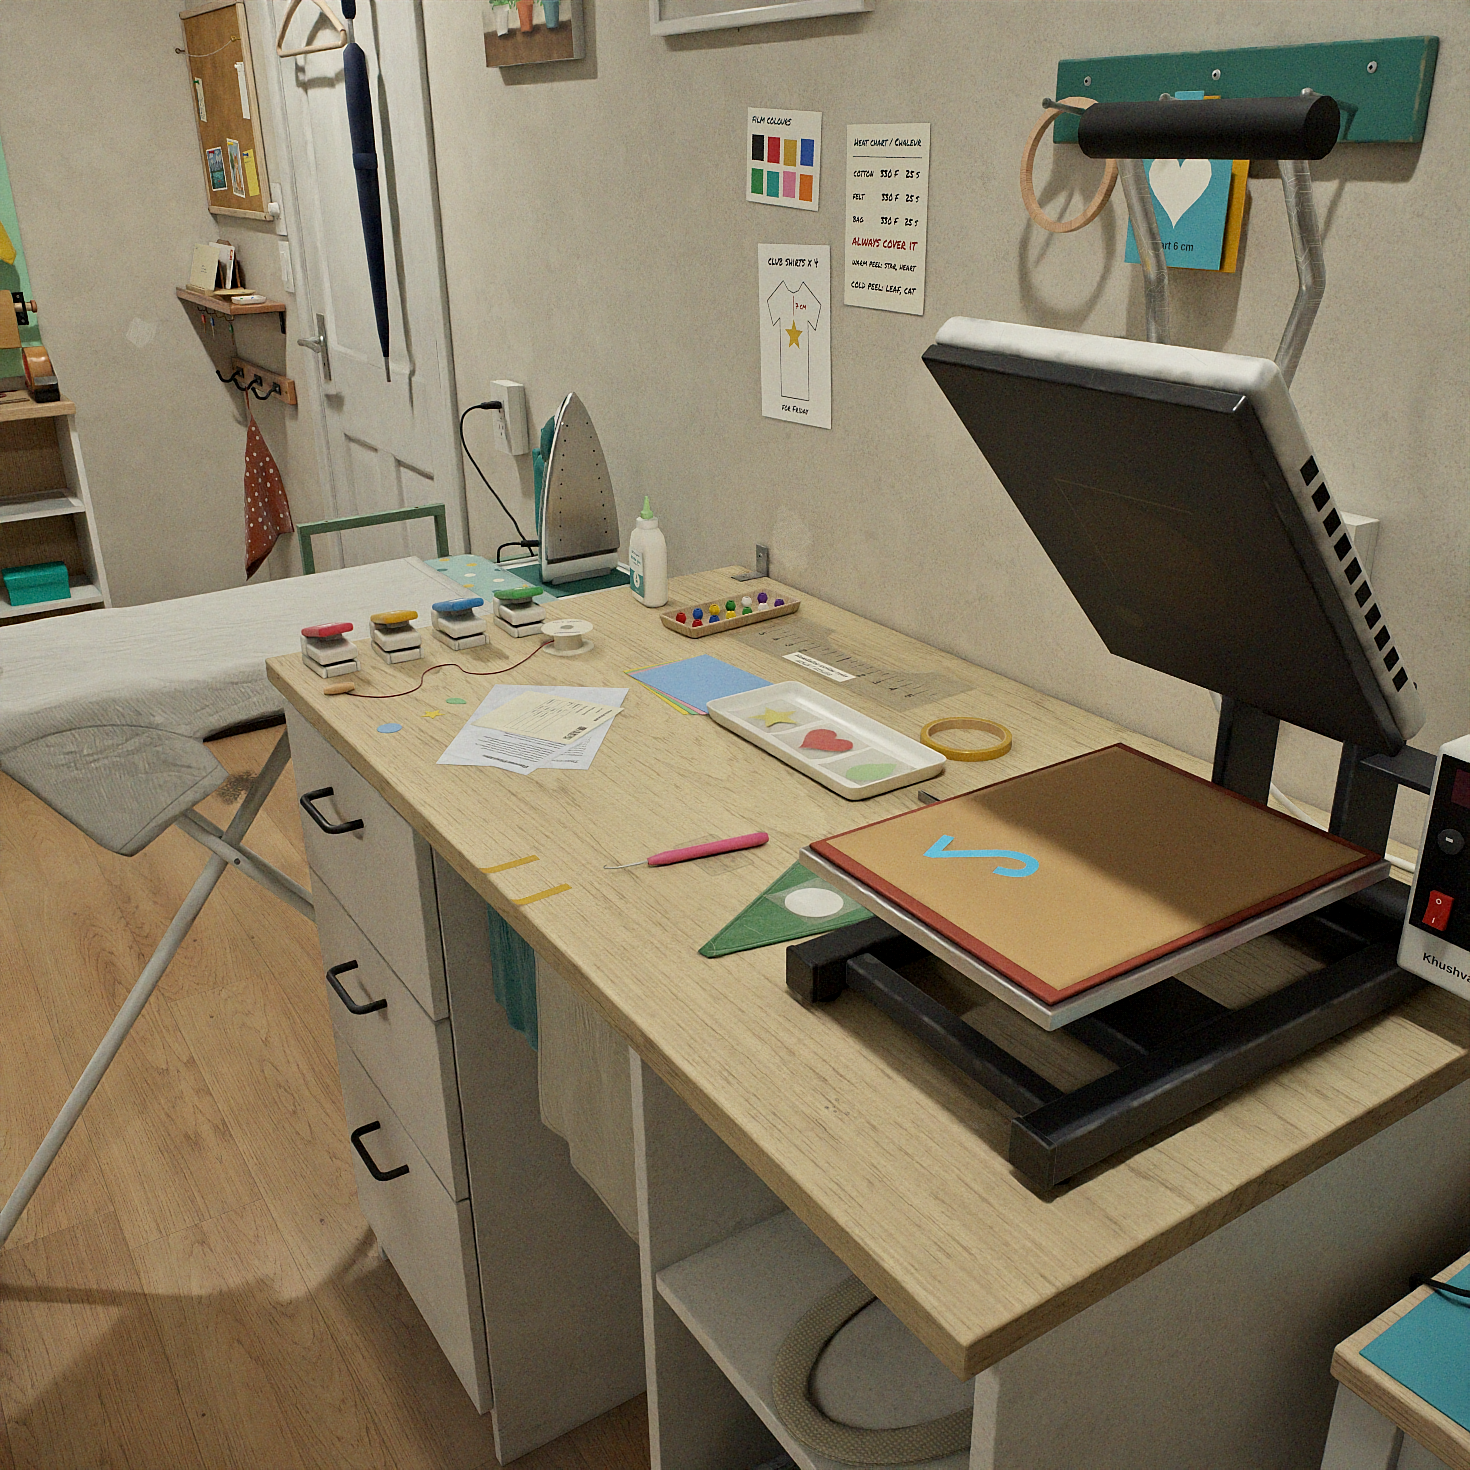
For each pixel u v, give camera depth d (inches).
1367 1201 35.54
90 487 150.31
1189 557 32.15
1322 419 44.94
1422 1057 35.30
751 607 68.95
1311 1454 38.95
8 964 106.13
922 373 60.50
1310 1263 34.89
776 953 40.18
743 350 71.54
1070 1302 28.82
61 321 143.72
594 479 79.05
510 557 89.97
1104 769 39.94
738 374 72.42
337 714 57.31
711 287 72.69
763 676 60.63
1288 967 39.15
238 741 144.86
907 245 59.38
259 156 129.54
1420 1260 38.71
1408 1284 38.80
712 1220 44.48
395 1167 66.75
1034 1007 29.60
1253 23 43.84
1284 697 34.85
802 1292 42.94
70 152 139.34
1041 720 55.71
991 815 37.36
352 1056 69.13
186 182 145.86
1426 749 44.50
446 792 50.35
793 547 71.78
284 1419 68.07
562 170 83.17
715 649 63.89
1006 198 54.15
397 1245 70.29
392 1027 61.13
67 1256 78.23
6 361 141.70
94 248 143.21
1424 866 34.80
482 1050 56.95
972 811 37.60
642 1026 37.02
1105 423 29.72
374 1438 67.01
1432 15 39.24
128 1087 92.13
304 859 120.94
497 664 62.47
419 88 96.33
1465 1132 37.53
